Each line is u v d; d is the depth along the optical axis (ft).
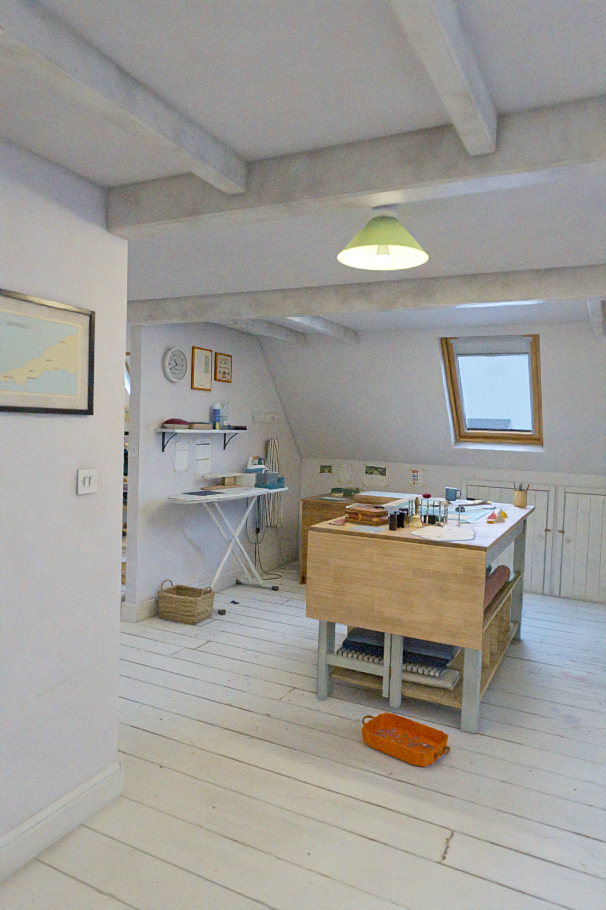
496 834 7.276
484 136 4.923
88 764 7.352
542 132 5.035
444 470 19.376
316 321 14.910
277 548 20.465
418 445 19.205
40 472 6.525
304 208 6.182
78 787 7.205
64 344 6.674
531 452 17.761
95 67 4.457
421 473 19.705
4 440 6.122
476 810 7.723
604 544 17.348
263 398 19.168
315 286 11.824
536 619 15.721
